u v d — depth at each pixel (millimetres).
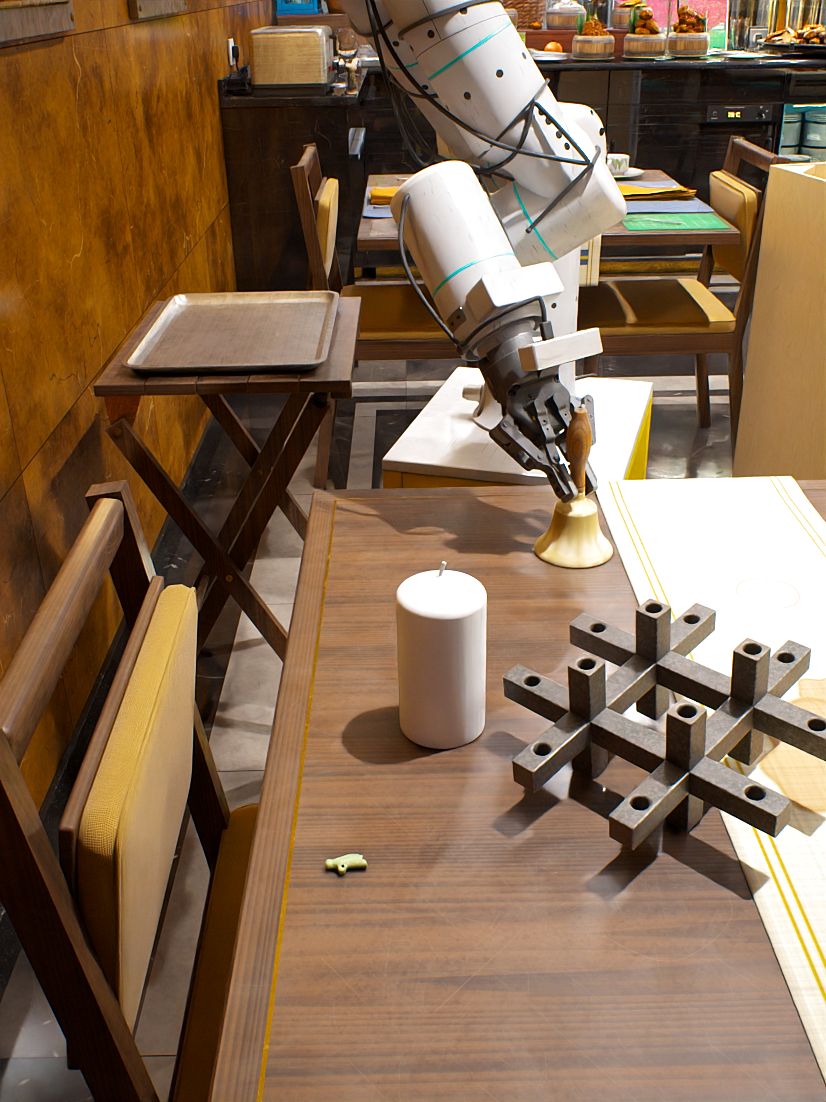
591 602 1071
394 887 741
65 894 751
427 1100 600
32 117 1815
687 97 4853
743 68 4777
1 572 1643
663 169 4995
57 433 1916
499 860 762
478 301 1098
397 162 4966
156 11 2639
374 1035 638
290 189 3764
